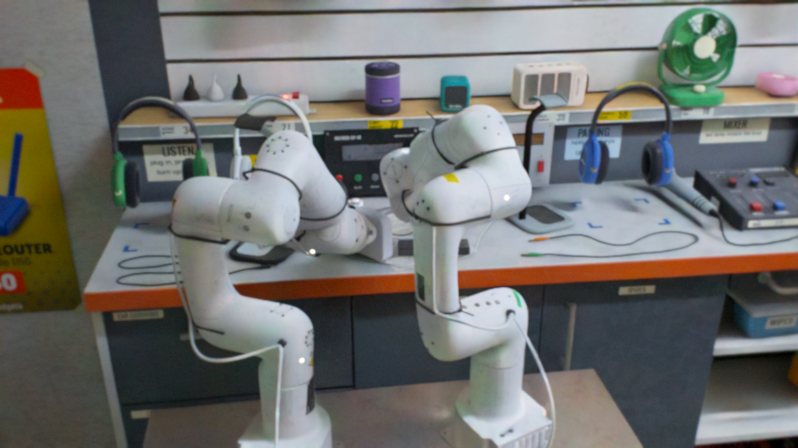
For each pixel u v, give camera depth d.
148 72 1.689
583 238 1.544
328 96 1.759
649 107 1.724
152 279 1.392
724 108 1.747
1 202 1.769
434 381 1.545
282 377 1.106
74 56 1.657
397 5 1.693
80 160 1.754
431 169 1.164
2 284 1.853
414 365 1.522
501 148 1.061
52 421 2.039
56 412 2.029
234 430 1.296
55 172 1.753
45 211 1.789
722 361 1.990
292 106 1.455
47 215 1.794
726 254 1.483
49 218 1.797
